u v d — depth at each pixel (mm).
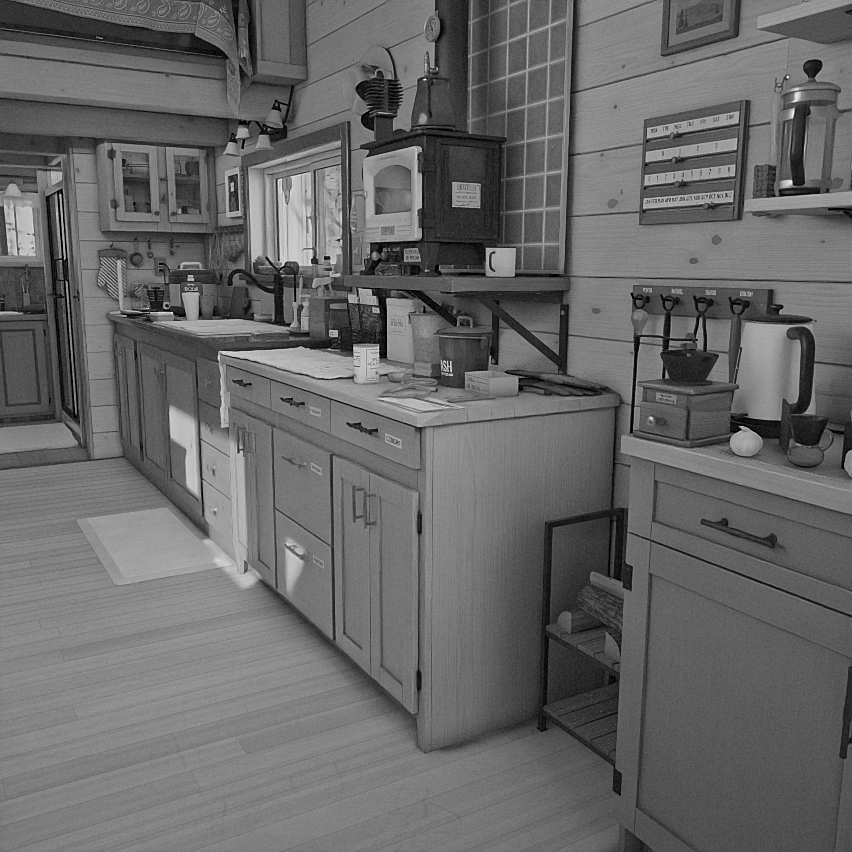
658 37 2046
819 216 1724
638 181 2145
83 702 2377
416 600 2081
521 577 2202
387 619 2222
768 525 1357
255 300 4711
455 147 2377
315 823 1867
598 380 2341
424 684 2100
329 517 2476
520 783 2014
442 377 2402
